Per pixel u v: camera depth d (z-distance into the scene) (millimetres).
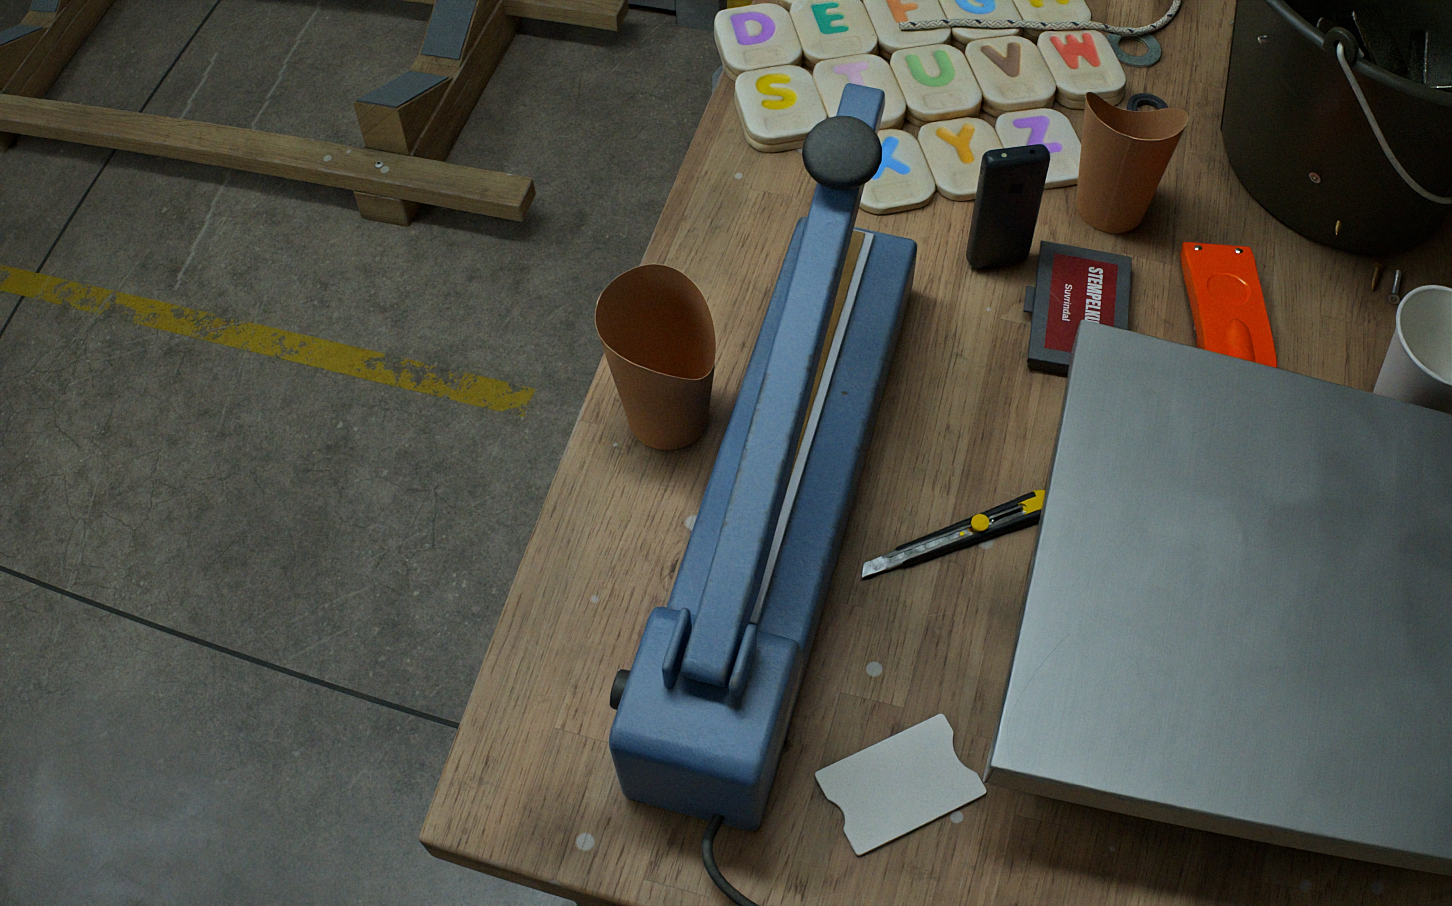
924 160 1140
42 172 2345
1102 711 812
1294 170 1061
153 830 1739
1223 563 860
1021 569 966
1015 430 1022
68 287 2204
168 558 1948
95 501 1995
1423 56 1082
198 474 2019
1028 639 836
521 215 2151
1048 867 860
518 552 1958
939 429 1022
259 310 2172
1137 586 853
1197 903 844
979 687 923
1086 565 860
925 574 964
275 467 2026
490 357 2123
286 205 2283
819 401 954
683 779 811
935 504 992
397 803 1772
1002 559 970
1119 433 908
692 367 1019
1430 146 962
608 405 1032
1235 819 776
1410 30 1141
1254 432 909
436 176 2163
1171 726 806
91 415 2073
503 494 2004
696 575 893
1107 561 862
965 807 881
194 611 1906
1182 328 1069
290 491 2006
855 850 863
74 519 1979
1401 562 859
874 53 1204
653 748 795
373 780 1787
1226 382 929
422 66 2292
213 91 2432
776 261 1099
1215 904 843
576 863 862
